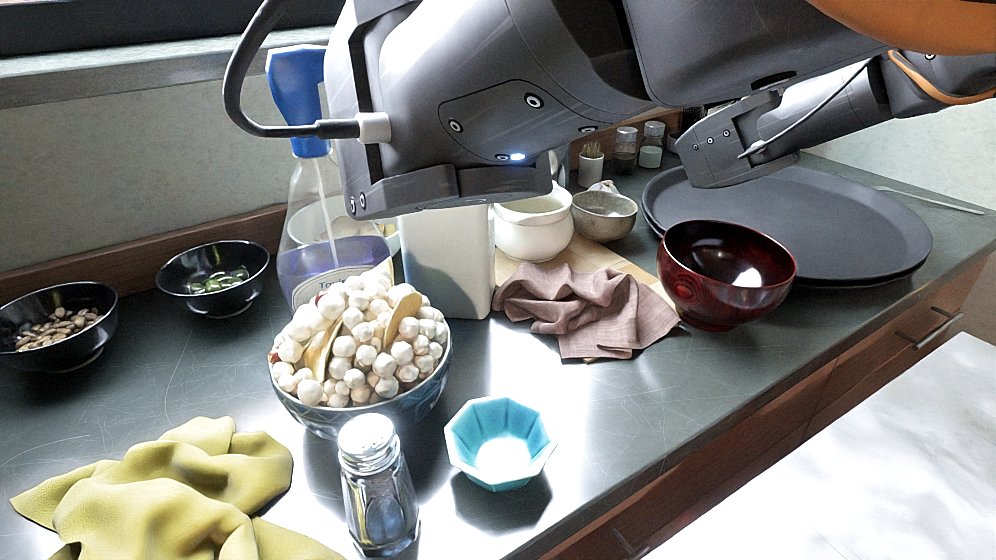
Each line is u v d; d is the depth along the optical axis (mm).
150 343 571
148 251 634
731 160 593
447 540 386
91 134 570
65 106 548
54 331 541
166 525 364
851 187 814
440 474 432
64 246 603
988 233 749
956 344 608
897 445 493
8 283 573
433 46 158
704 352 550
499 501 412
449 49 151
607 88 124
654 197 814
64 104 547
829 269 648
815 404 671
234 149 653
